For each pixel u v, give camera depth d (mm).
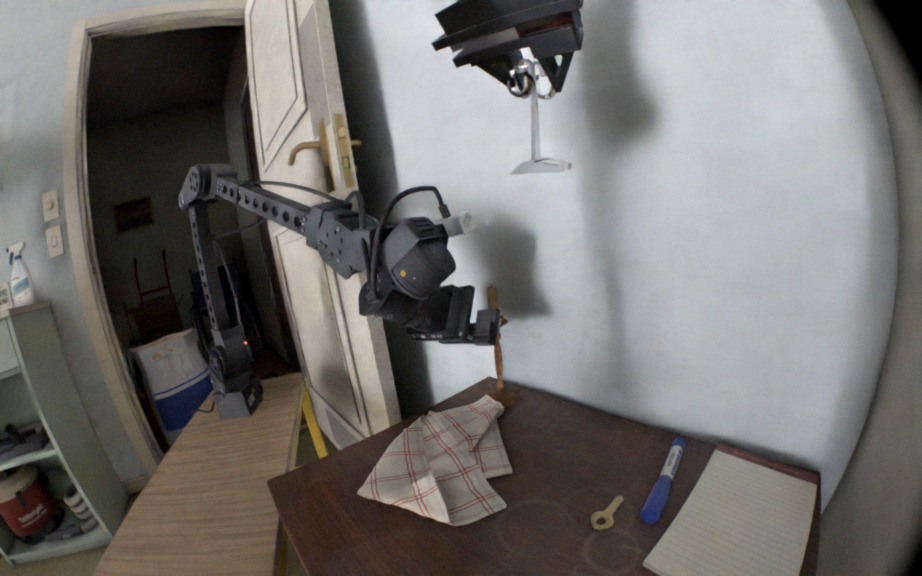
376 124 737
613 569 195
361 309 398
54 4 498
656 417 367
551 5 124
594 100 326
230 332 688
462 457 384
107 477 910
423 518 316
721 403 281
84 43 686
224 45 1976
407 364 929
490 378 615
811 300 169
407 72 590
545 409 473
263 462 539
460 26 164
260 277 2751
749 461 219
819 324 163
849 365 129
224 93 2796
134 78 1853
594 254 403
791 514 131
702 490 222
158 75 1989
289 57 699
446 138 568
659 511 220
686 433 328
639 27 232
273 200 452
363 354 777
